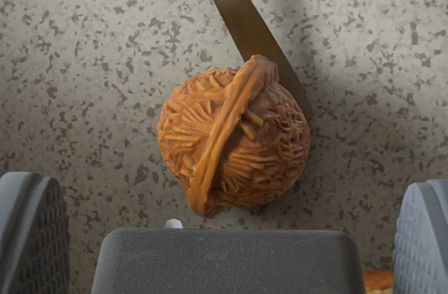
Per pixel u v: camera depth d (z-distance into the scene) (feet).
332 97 0.789
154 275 0.331
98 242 0.825
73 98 0.831
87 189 0.827
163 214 0.814
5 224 0.522
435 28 0.774
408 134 0.777
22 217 0.534
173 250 0.345
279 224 0.795
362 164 0.783
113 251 0.345
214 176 0.695
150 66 0.819
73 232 0.829
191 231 0.357
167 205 0.814
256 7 0.802
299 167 0.722
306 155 0.739
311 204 0.791
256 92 0.694
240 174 0.692
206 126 0.690
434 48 0.774
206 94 0.701
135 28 0.822
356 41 0.786
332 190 0.788
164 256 0.342
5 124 0.843
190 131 0.698
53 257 0.591
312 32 0.793
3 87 0.844
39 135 0.837
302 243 0.350
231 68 0.748
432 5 0.775
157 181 0.816
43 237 0.550
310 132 0.792
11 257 0.498
